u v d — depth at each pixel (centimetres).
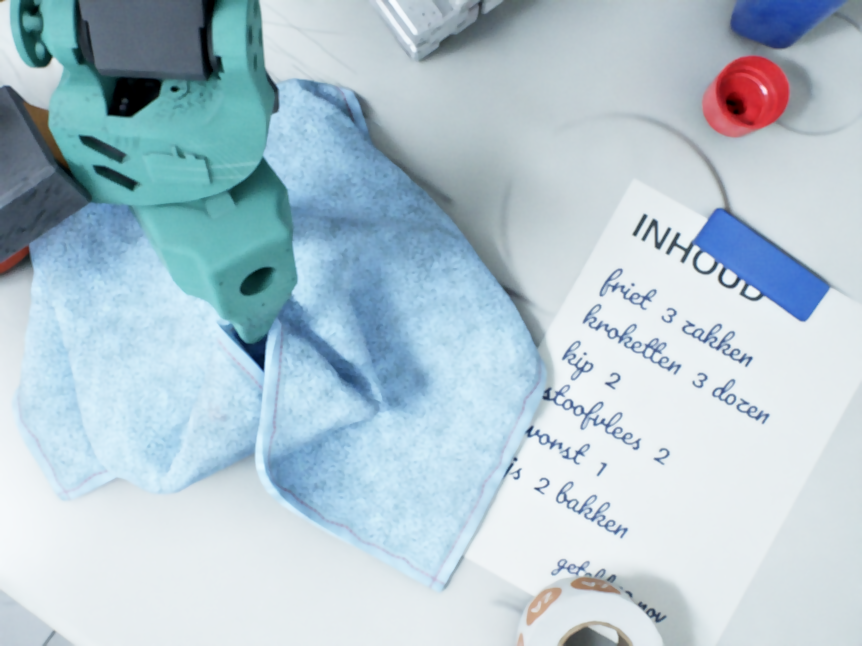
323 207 40.8
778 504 42.3
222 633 42.3
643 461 42.4
